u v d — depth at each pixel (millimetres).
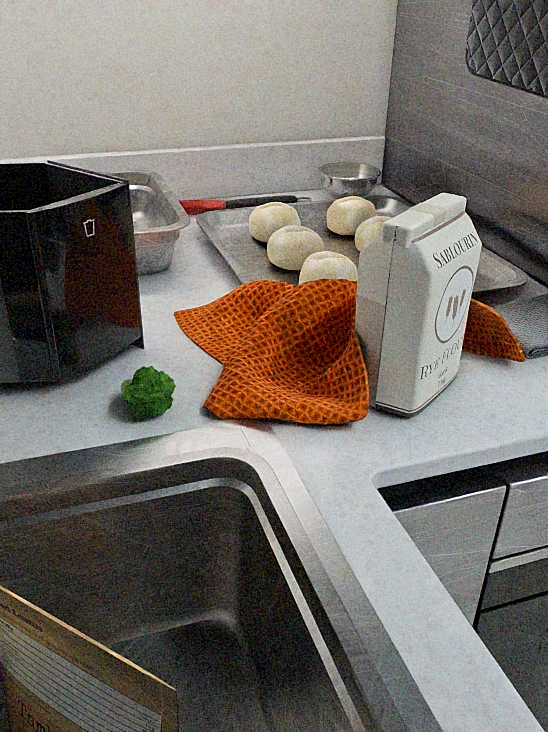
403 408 574
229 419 577
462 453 545
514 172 851
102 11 936
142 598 542
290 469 519
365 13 1048
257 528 497
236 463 515
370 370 576
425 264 510
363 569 438
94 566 516
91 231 566
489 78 835
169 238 805
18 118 967
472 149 926
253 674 521
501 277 824
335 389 587
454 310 562
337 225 946
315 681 406
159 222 916
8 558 490
